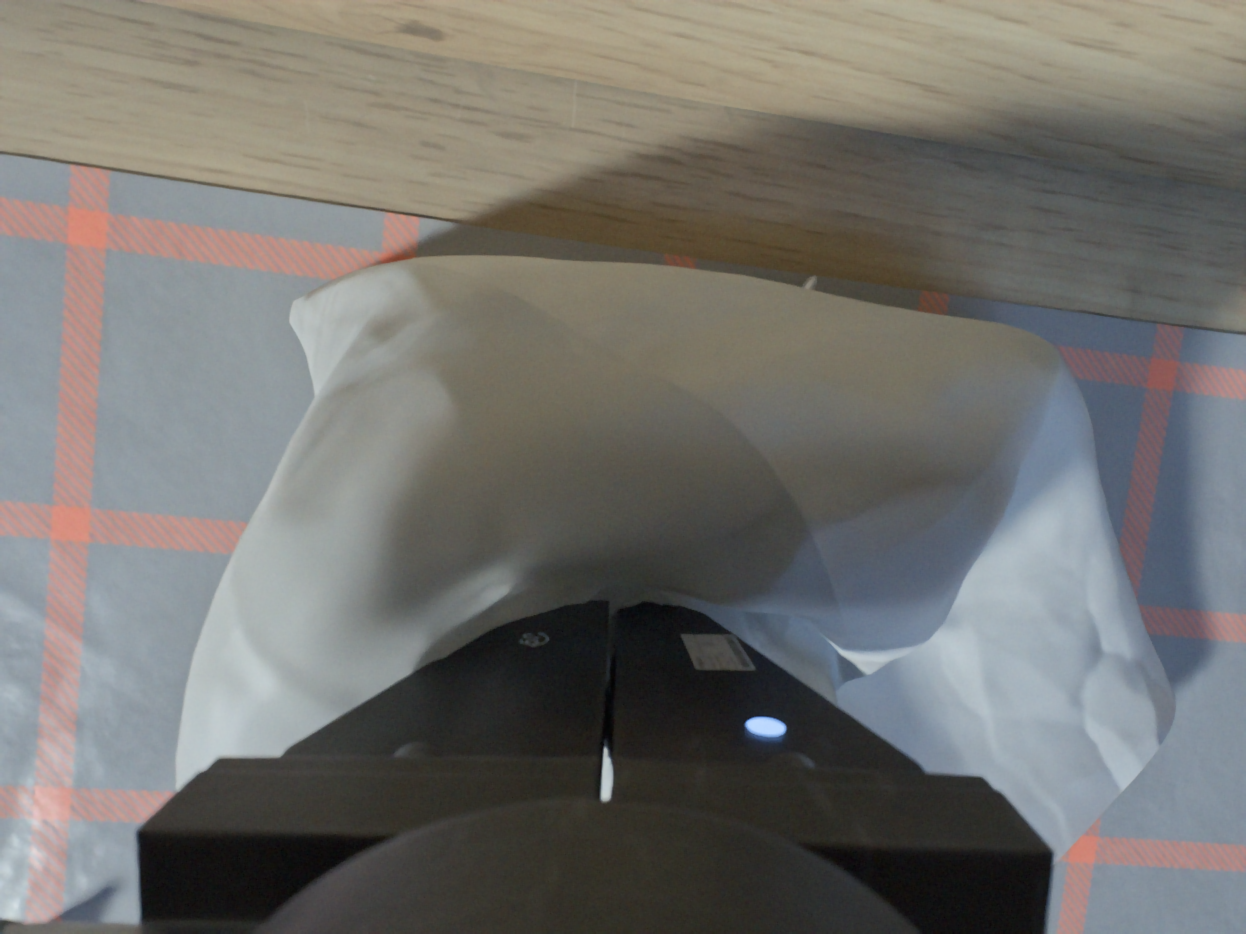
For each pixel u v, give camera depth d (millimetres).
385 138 177
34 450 173
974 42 143
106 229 171
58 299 171
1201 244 204
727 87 174
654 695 105
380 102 176
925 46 146
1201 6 125
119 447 175
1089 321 201
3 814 180
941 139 189
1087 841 215
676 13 145
